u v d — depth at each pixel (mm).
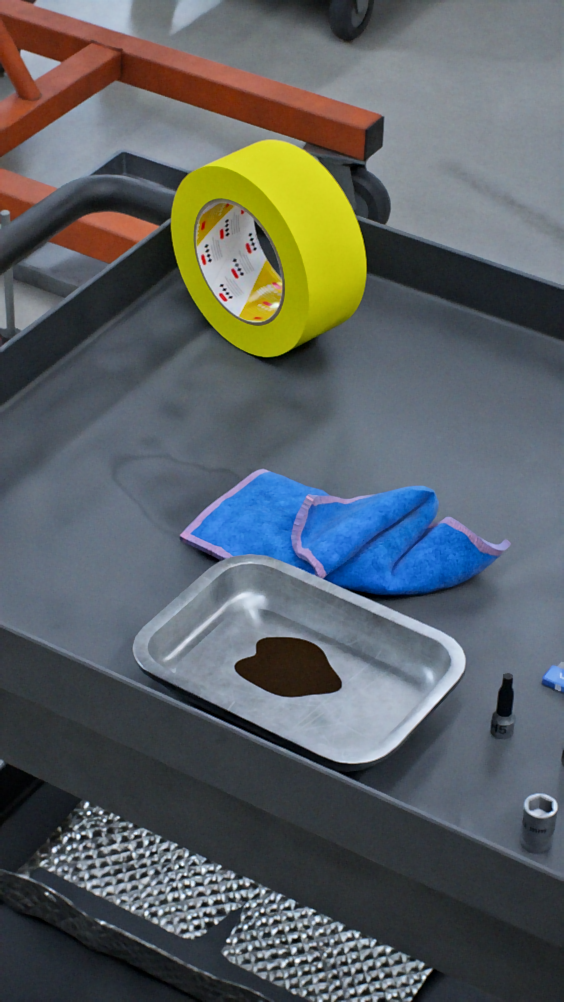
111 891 1524
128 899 1519
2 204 2947
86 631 1240
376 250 1514
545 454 1376
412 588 1262
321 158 3162
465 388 1428
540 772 1165
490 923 1132
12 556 1289
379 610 1214
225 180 1395
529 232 3240
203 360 1445
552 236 3233
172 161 3371
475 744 1179
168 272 1519
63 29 3297
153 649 1196
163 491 1339
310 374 1436
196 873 1533
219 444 1376
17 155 3373
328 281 1389
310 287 1380
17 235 1508
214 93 3198
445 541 1261
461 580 1270
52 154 3378
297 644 1221
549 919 1073
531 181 3352
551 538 1314
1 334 2701
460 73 3610
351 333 1473
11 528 1308
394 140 3437
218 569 1237
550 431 1395
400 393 1422
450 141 3439
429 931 1160
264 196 1373
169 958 1404
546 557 1300
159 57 3237
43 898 1469
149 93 3533
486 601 1268
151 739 1164
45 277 3071
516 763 1169
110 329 1469
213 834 1214
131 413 1398
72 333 1441
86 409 1400
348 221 1393
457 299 1499
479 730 1188
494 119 3496
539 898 1069
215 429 1388
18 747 1268
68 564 1284
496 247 3206
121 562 1287
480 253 3193
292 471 1357
